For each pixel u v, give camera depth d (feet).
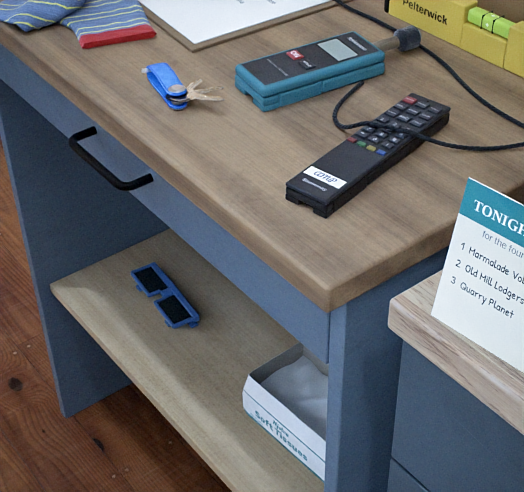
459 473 2.717
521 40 3.352
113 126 3.305
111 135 3.606
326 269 2.656
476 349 2.415
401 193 2.915
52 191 4.977
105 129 3.371
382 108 3.283
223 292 5.199
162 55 3.591
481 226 2.322
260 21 3.748
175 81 3.317
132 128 3.216
